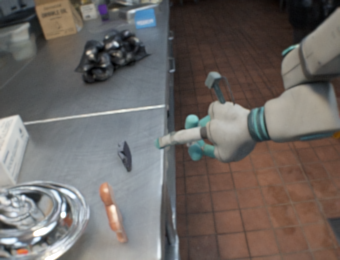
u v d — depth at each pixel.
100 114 0.919
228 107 0.487
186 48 4.001
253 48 3.658
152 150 0.724
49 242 0.466
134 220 0.548
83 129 0.859
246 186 1.745
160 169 0.660
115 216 0.457
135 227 0.534
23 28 1.824
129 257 0.481
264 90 2.696
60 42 1.831
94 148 0.768
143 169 0.669
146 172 0.659
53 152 0.782
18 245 0.451
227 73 3.124
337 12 0.289
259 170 1.839
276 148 1.988
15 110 1.057
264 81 2.849
